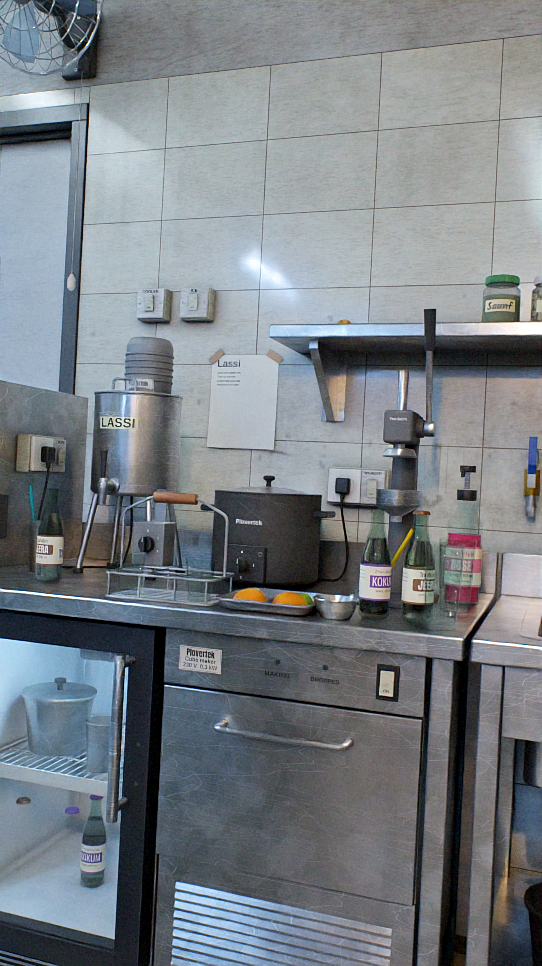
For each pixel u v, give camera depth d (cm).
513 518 208.1
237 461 231.6
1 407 206.0
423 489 215.2
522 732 141.5
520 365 208.2
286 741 151.5
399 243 218.3
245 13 233.2
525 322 184.0
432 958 145.2
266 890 159.1
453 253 213.9
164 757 164.1
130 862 166.6
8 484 210.1
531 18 208.8
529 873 205.4
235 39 234.0
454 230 213.9
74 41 242.9
